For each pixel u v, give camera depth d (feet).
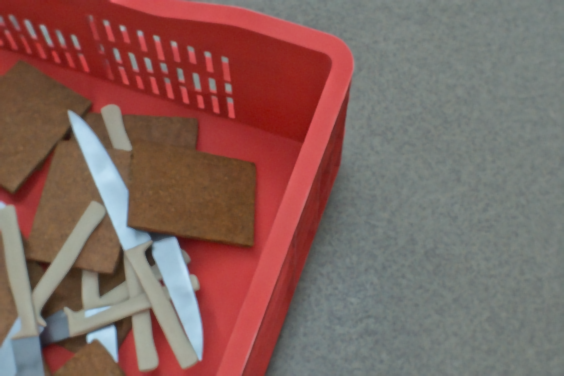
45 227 3.121
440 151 3.329
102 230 3.094
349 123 3.359
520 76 3.401
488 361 3.138
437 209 3.275
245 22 2.696
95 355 2.996
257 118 3.225
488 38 3.440
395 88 3.392
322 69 2.763
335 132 2.802
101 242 3.083
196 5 2.761
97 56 3.191
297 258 2.888
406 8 3.473
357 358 3.144
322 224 3.264
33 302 3.026
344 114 2.821
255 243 3.199
